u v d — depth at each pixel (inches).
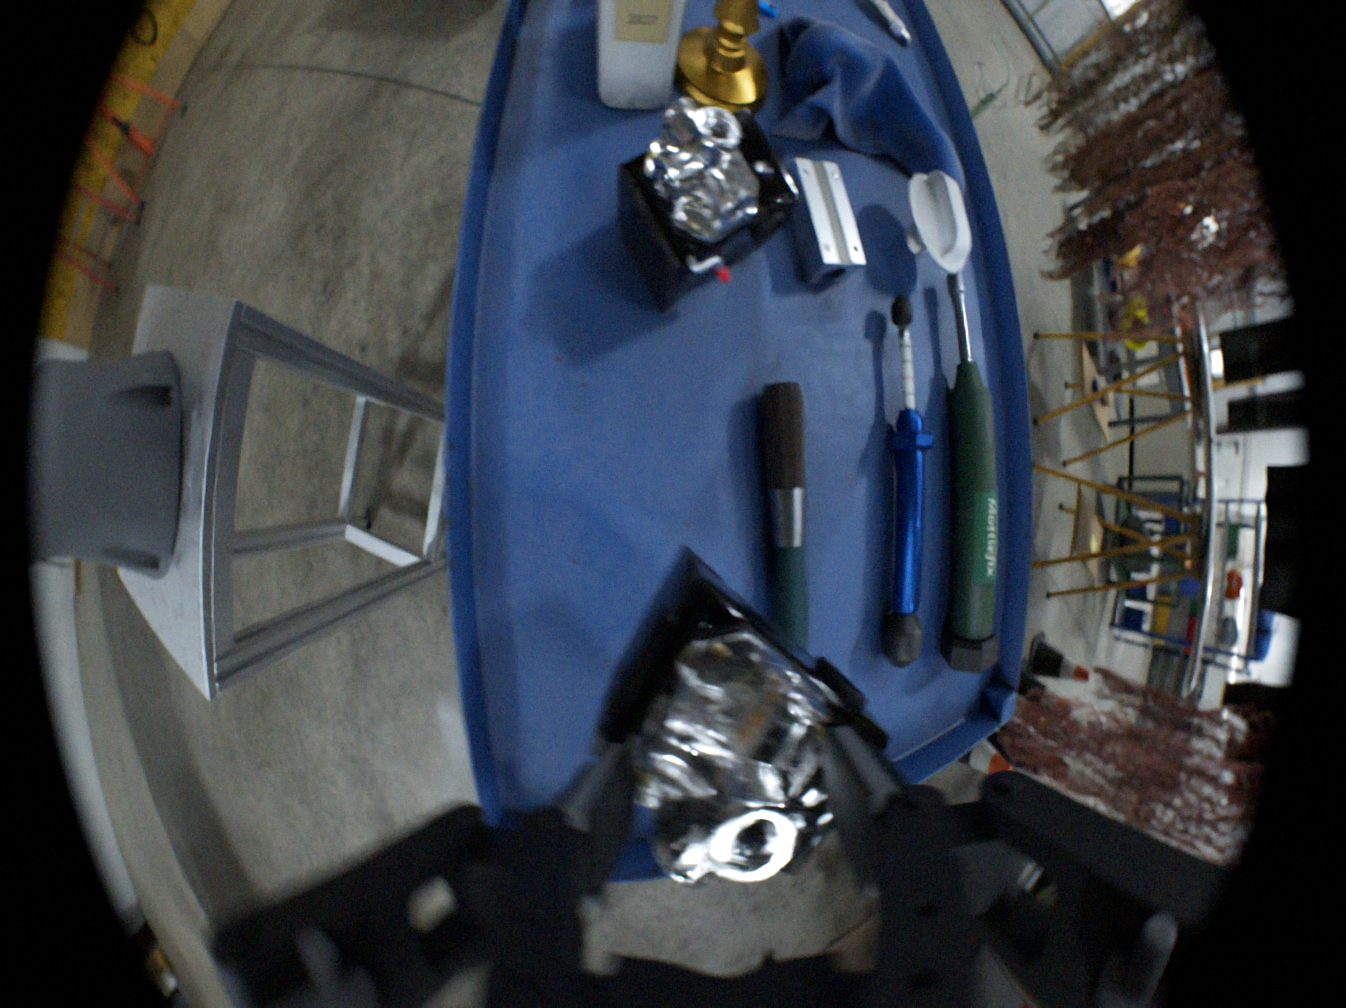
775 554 8.69
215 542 7.88
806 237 8.83
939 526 10.22
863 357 9.69
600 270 8.51
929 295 10.26
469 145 38.68
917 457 8.76
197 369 6.86
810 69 7.96
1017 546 10.32
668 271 6.90
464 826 2.09
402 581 27.25
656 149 6.18
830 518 9.47
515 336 8.18
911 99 8.09
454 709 38.60
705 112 5.12
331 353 14.63
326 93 33.09
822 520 9.42
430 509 33.53
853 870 2.30
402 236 37.34
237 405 8.62
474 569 7.97
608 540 8.54
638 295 8.66
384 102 35.76
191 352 6.70
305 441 34.95
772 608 9.18
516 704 8.14
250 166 29.94
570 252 8.39
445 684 38.48
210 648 7.26
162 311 5.87
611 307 8.55
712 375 8.94
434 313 38.41
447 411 6.69
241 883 26.21
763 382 9.16
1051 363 59.06
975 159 10.13
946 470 10.28
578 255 8.42
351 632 36.16
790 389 8.12
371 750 36.16
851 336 9.63
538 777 8.20
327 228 34.86
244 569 32.16
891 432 9.85
